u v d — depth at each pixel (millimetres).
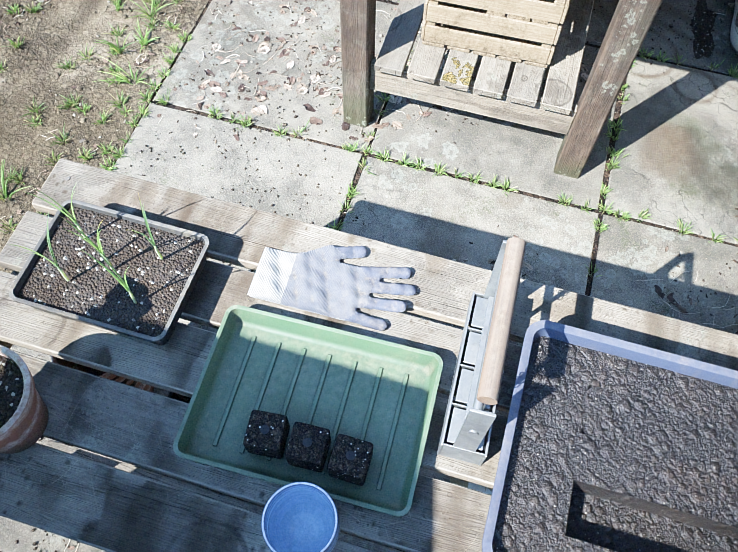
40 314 986
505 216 1813
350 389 937
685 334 984
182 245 995
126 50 2079
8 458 890
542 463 831
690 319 1678
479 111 1792
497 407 943
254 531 853
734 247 1775
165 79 2023
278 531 834
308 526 847
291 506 847
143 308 947
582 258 1757
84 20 2142
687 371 880
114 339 970
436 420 921
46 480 878
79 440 903
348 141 1923
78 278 968
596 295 1706
